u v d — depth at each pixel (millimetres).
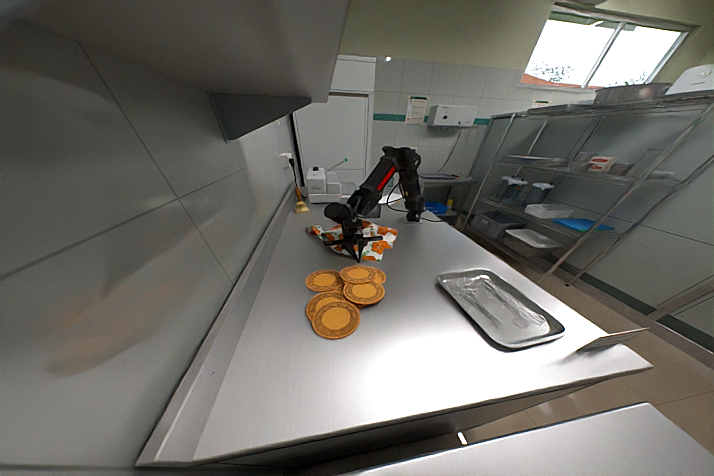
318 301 467
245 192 560
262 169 739
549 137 1777
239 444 258
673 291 1205
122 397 200
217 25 157
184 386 256
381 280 537
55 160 168
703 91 1043
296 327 417
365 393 313
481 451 270
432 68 1962
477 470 254
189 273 311
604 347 394
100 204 198
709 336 1102
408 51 1853
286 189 1163
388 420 284
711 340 1097
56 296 160
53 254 161
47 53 169
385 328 420
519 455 267
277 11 137
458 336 407
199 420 262
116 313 202
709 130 1045
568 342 401
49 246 159
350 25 1687
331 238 689
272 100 444
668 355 1166
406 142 2382
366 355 367
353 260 647
